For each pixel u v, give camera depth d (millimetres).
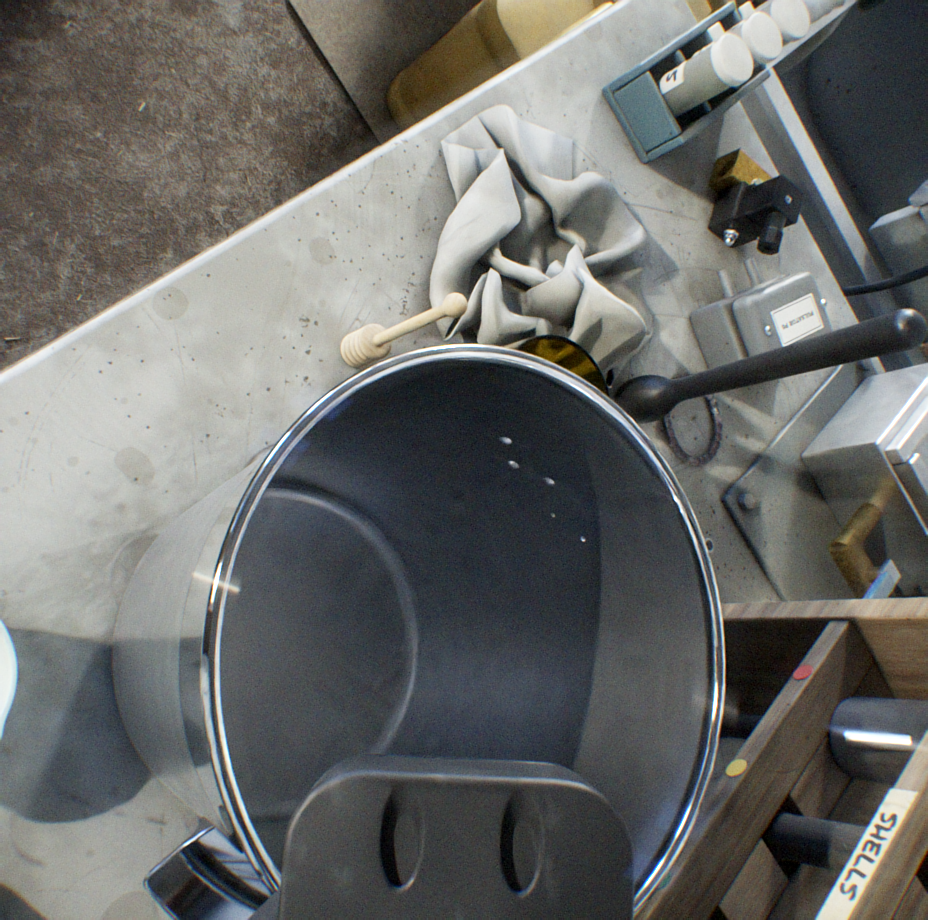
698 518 746
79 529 512
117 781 504
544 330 653
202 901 361
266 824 527
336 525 586
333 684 571
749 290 763
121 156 1553
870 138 1670
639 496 460
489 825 142
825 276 868
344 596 583
